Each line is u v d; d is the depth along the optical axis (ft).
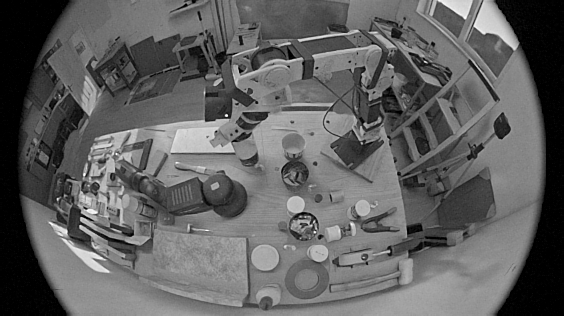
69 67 3.890
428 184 4.702
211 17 6.272
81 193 1.973
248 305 1.545
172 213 1.440
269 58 0.822
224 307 1.385
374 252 1.676
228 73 0.888
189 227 1.760
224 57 7.310
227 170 2.180
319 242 1.787
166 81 7.485
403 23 5.323
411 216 4.420
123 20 4.480
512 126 1.343
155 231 1.701
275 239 1.817
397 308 0.924
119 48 5.499
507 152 1.630
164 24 5.898
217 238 1.704
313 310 1.372
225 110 1.001
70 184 2.216
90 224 1.216
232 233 1.846
